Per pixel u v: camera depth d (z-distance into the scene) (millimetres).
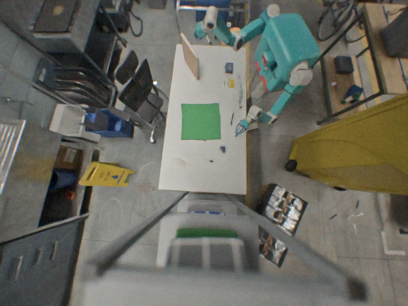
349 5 1827
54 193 1591
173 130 1040
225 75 1143
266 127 1987
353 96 1682
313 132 1565
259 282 210
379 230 1706
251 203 1769
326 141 1363
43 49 1456
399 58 1281
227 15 1131
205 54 1187
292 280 218
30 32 1344
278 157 1896
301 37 754
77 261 1619
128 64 863
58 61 1638
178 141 1022
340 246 1667
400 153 771
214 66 1161
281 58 780
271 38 812
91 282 192
